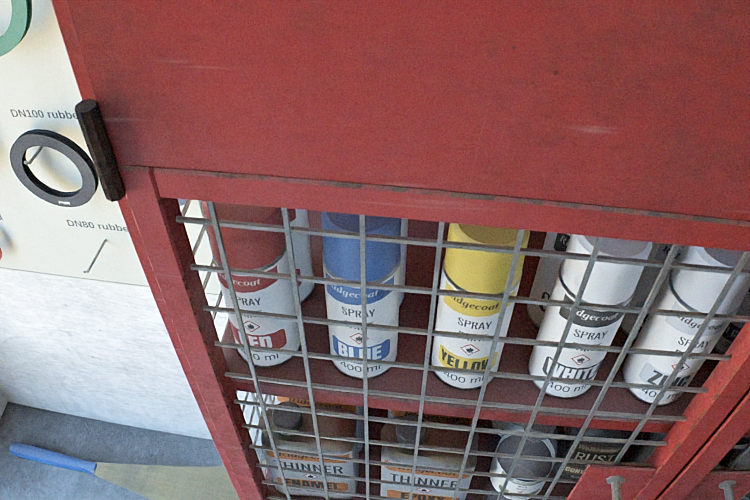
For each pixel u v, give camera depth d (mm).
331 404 838
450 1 298
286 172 390
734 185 352
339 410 813
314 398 643
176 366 1582
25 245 1281
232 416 633
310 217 789
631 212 376
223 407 617
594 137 343
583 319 532
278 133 369
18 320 1540
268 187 398
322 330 679
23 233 1252
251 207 514
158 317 1432
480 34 309
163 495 1719
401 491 840
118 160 399
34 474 1769
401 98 342
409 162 373
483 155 362
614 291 503
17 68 950
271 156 382
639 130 336
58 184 1133
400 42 317
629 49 303
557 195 376
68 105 995
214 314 684
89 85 389
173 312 510
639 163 351
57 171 1109
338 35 319
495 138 353
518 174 369
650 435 837
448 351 596
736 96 311
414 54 321
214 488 1739
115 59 343
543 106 334
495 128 348
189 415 1774
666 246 574
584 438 606
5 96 994
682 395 624
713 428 545
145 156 394
